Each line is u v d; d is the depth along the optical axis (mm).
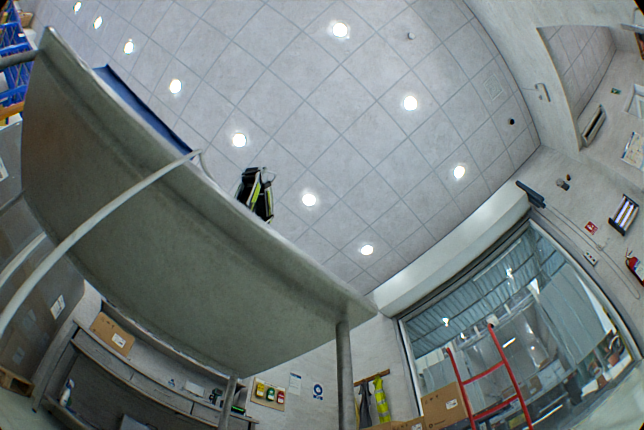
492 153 2725
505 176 2884
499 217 2338
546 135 2269
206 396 1700
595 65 1276
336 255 3619
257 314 463
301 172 2966
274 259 385
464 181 2966
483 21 1743
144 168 297
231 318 476
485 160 2787
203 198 330
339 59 2267
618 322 651
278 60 2272
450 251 2719
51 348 753
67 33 1360
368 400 2384
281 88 2443
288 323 475
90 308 1336
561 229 1762
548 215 2015
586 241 1244
